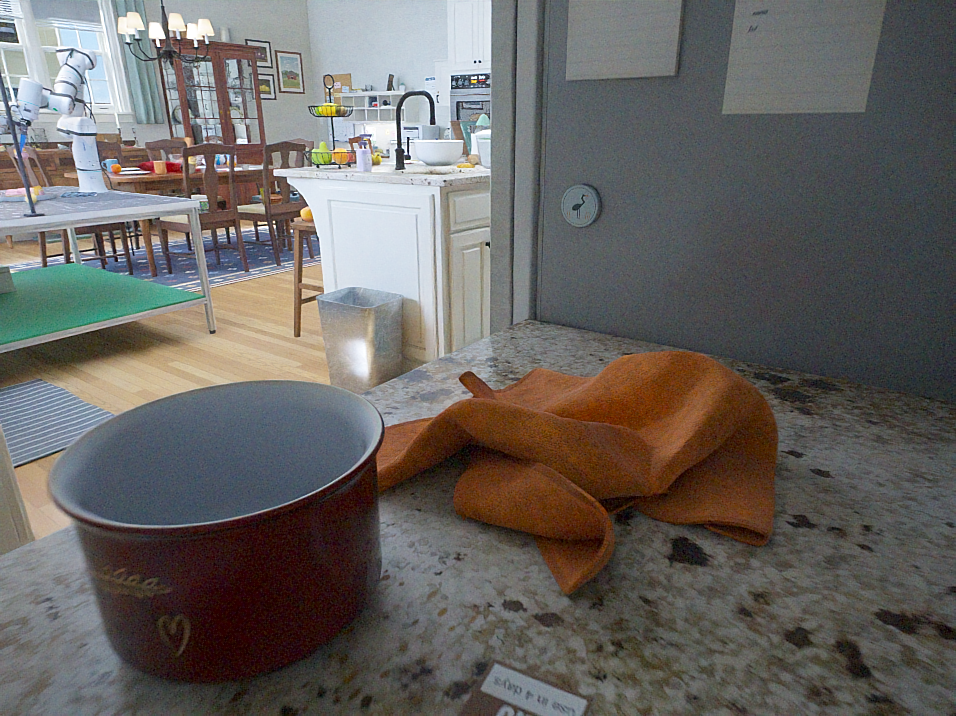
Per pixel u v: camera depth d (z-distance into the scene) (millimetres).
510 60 598
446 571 287
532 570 287
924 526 317
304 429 298
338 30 8566
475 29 6659
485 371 520
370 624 256
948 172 432
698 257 548
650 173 551
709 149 517
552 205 616
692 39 501
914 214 449
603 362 539
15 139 2652
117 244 6315
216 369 3053
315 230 3175
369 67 8437
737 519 304
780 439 406
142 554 196
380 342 2569
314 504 210
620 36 526
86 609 265
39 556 298
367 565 246
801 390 481
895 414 440
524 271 660
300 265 3365
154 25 5170
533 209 635
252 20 8161
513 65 599
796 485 354
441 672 234
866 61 440
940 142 430
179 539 193
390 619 259
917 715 216
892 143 445
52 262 5457
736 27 481
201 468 293
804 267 501
